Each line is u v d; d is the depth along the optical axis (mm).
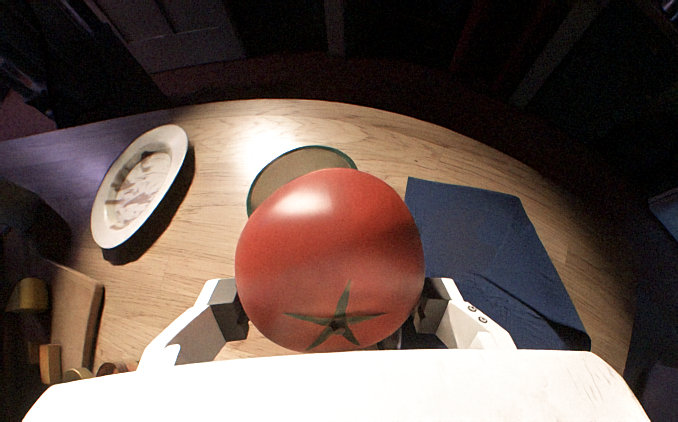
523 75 651
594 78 490
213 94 496
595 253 274
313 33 444
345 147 194
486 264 247
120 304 159
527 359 68
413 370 54
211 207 174
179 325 51
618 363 308
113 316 158
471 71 696
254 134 163
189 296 188
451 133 212
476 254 243
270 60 515
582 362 76
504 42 470
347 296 60
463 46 519
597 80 493
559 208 254
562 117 869
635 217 1147
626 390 73
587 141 968
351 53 620
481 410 54
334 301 61
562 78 571
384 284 63
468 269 244
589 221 265
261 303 56
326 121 181
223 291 62
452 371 57
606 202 1085
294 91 638
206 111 129
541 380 64
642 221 1164
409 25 563
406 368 54
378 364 53
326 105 174
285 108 163
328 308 63
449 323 93
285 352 222
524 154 946
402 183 215
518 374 63
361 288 60
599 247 274
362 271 56
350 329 75
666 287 1286
